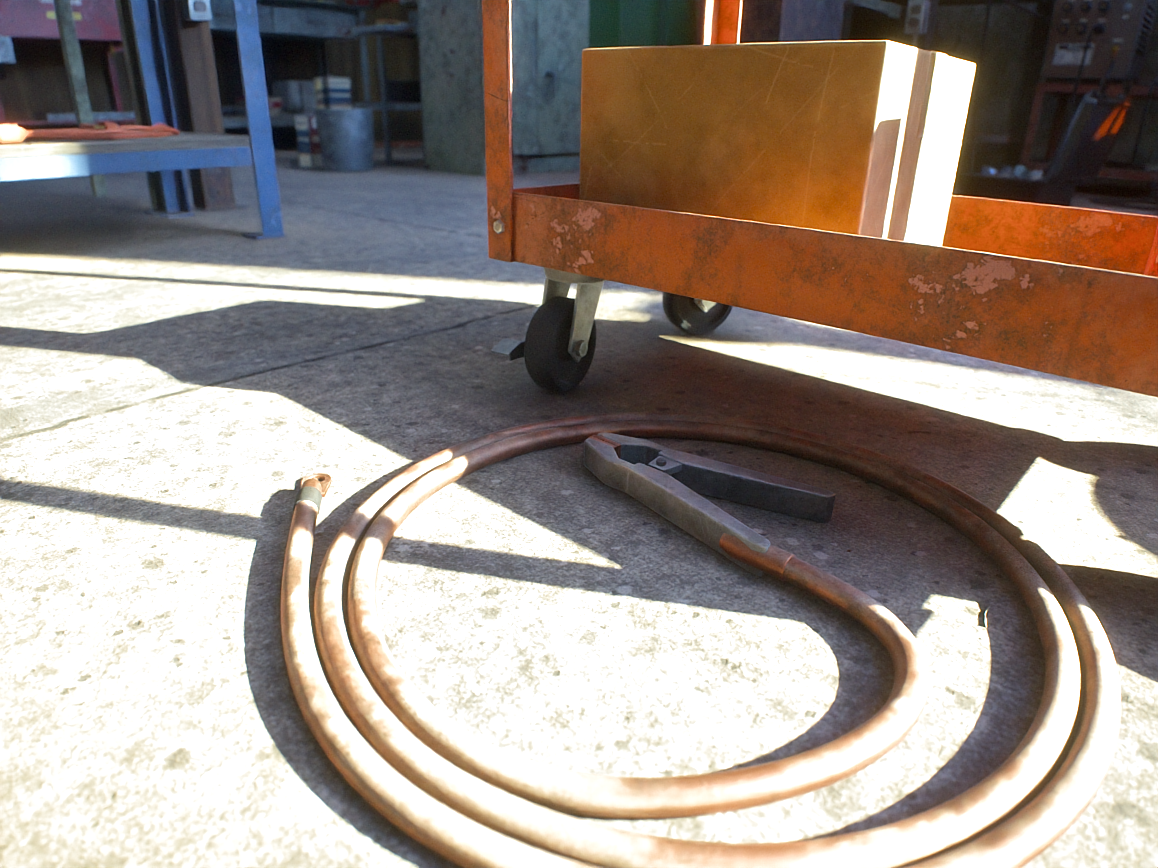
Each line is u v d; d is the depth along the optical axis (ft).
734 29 3.130
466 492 1.961
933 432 2.386
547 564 1.661
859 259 1.760
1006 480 2.079
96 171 4.649
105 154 4.659
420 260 4.847
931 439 2.334
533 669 1.349
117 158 4.716
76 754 1.139
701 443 2.275
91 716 1.213
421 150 16.709
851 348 3.219
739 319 3.624
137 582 1.562
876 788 1.116
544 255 2.450
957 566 1.677
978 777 1.135
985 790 1.047
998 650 1.411
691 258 2.075
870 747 1.130
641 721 1.238
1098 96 7.193
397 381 2.732
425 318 3.537
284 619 1.391
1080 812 1.035
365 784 1.056
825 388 2.746
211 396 2.563
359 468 2.078
